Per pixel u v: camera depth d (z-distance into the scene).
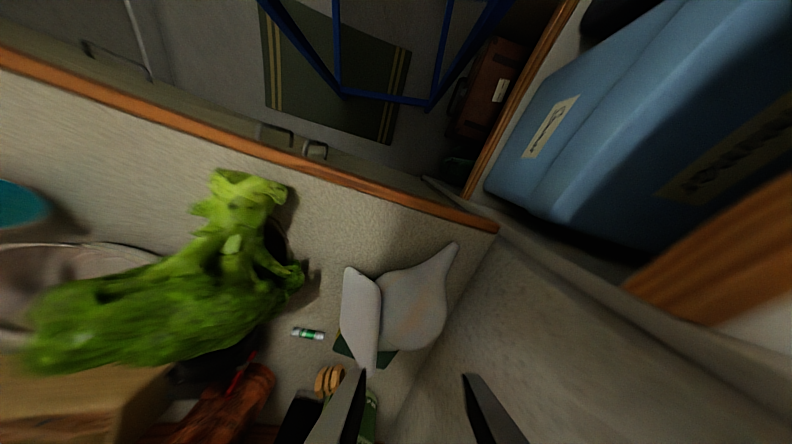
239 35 0.883
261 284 0.167
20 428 0.296
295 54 0.890
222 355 0.235
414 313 0.187
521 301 0.188
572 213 0.241
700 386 0.111
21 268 0.256
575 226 0.248
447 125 0.982
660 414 0.112
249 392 0.306
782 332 0.131
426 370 0.325
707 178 0.226
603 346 0.131
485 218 0.253
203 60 0.918
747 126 0.211
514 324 0.188
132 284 0.146
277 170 0.219
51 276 0.267
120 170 0.223
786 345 0.133
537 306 0.172
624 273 0.216
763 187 0.126
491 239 0.247
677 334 0.132
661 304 0.136
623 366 0.123
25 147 0.218
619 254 0.364
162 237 0.251
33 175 0.227
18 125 0.212
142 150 0.215
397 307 0.190
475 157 0.881
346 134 1.003
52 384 0.287
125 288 0.144
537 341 0.165
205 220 0.242
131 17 0.834
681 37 0.204
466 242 0.249
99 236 0.251
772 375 0.114
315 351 0.327
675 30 0.210
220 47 0.899
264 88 0.941
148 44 0.869
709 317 0.130
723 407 0.103
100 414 0.313
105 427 0.323
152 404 0.320
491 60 0.756
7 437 0.315
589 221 0.245
